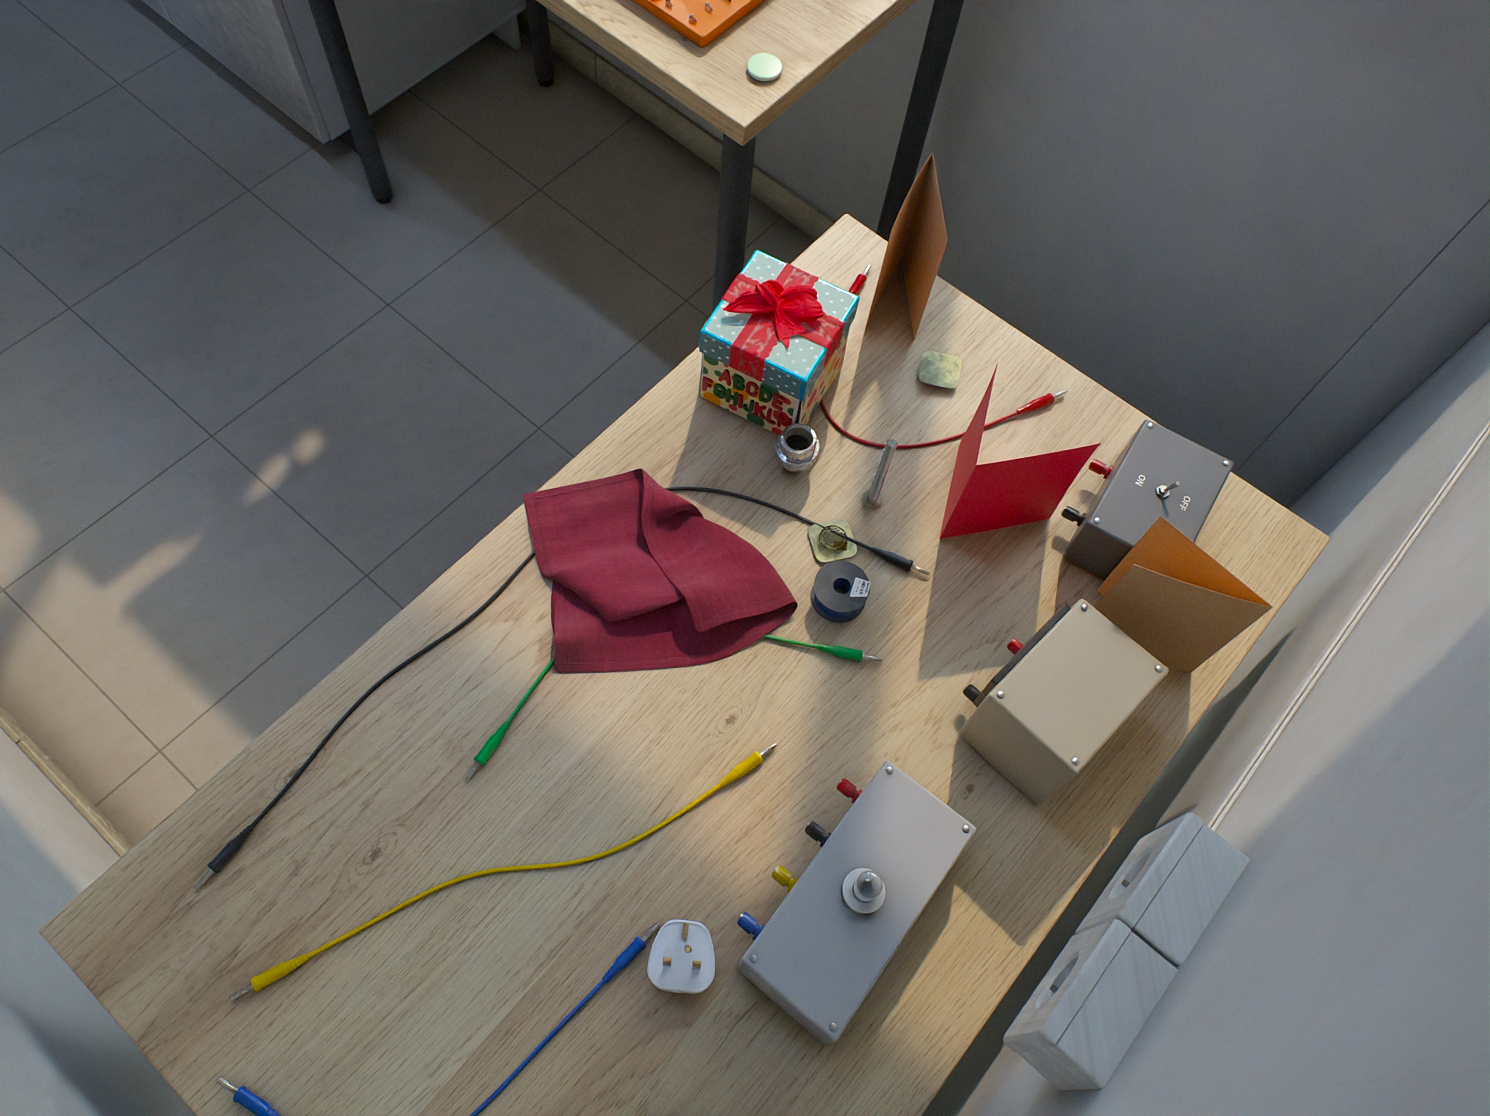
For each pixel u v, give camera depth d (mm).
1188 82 1548
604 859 923
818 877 866
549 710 976
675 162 2393
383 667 987
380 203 2302
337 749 953
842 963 840
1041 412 1138
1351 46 1380
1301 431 1822
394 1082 846
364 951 885
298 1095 840
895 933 851
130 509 1975
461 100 2439
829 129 2084
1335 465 1804
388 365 2132
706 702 986
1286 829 688
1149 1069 604
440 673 986
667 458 1094
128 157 2321
